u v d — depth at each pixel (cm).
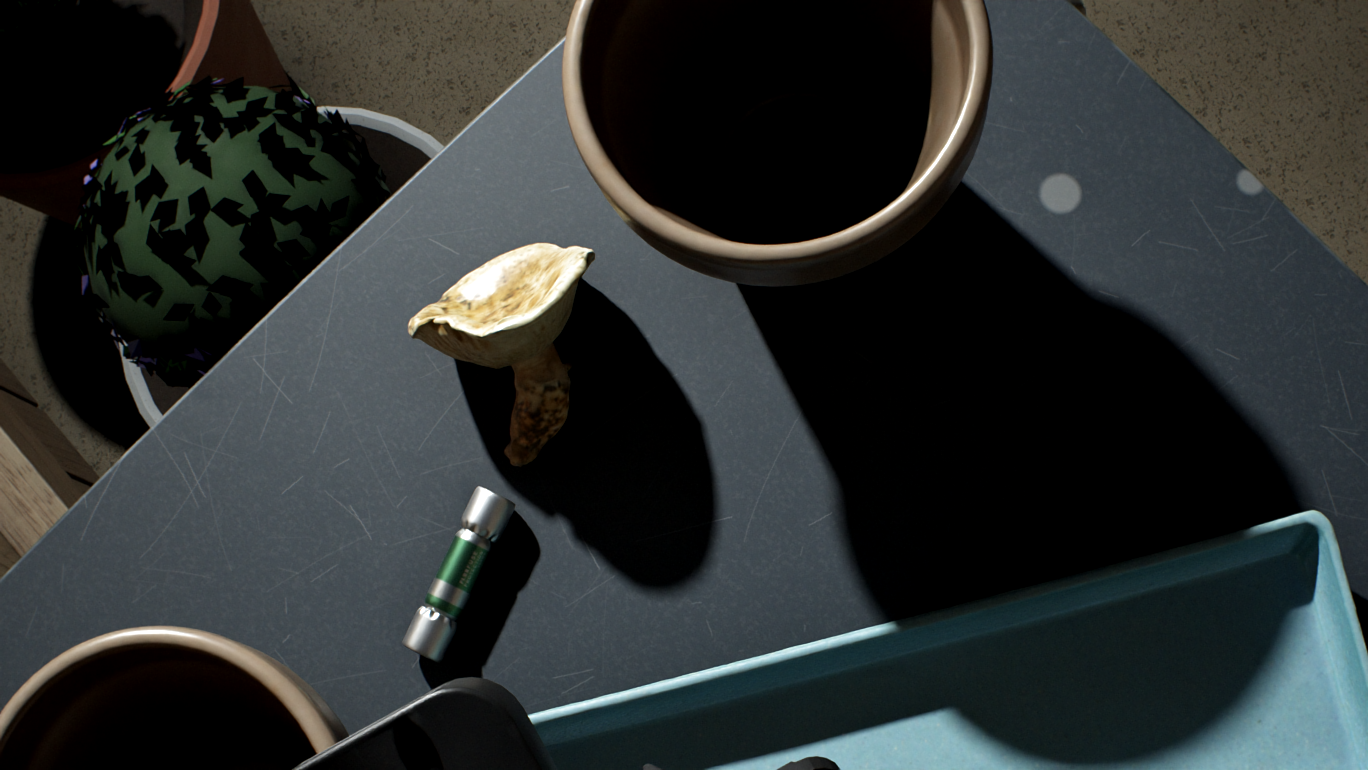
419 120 169.6
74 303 170.5
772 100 62.3
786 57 60.9
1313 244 60.9
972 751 59.5
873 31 58.3
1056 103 62.2
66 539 63.4
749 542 61.4
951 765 59.5
